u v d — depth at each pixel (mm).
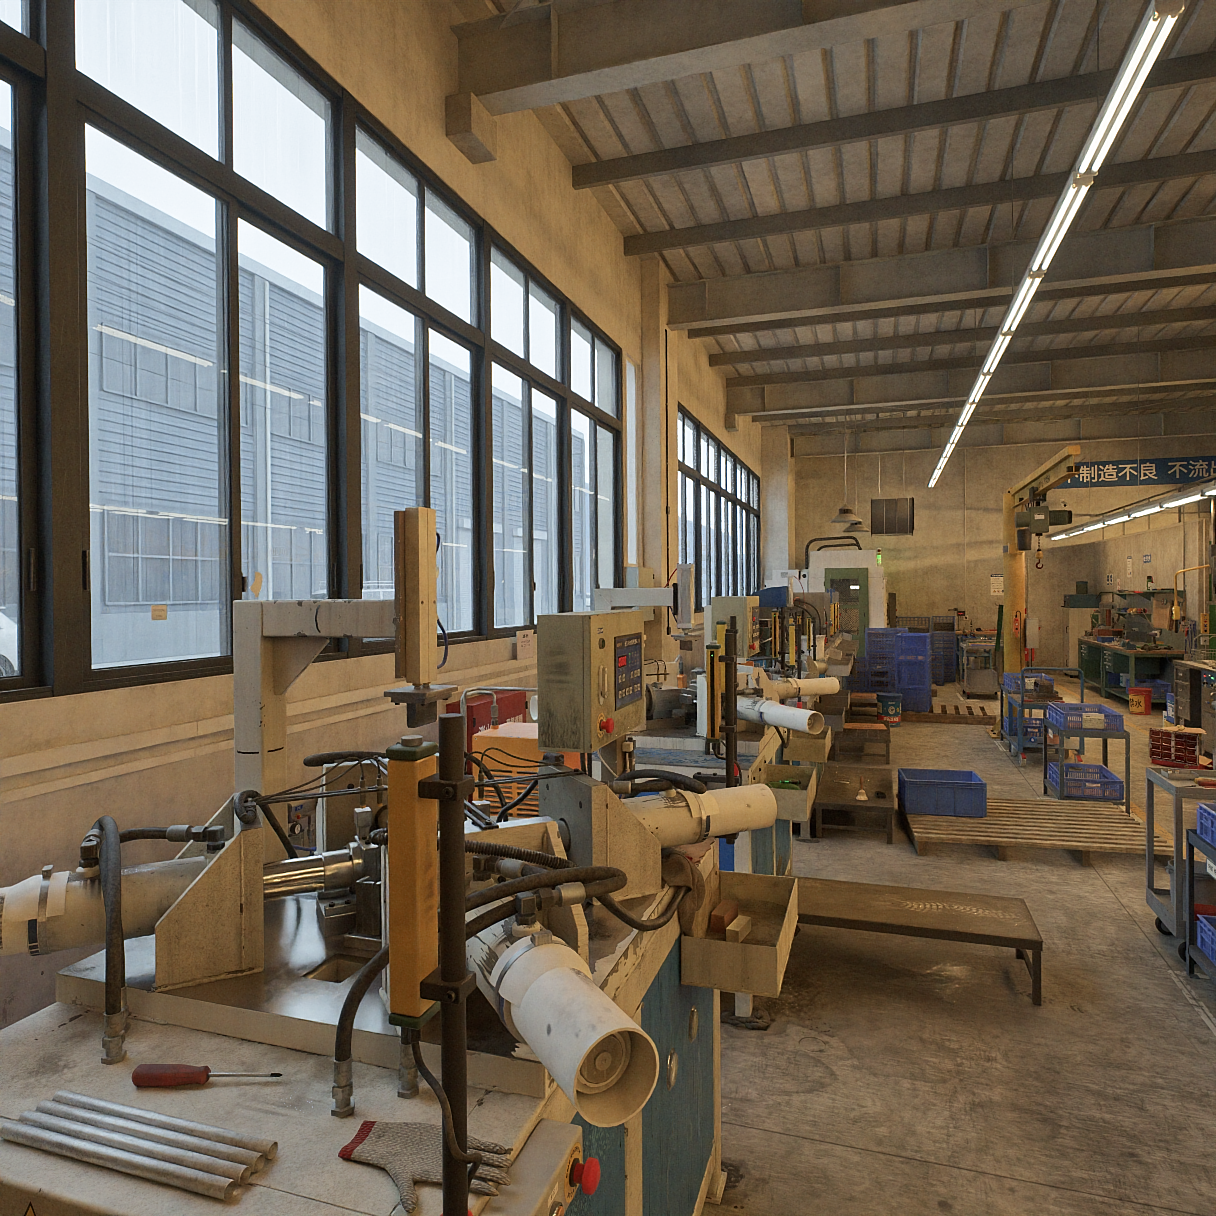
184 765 2803
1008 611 9494
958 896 3850
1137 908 4385
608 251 7245
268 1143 1031
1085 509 16048
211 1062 1244
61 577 2387
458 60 4661
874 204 6980
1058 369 11406
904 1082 2854
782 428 16470
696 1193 2089
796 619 8264
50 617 2366
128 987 1383
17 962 2258
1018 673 9140
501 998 1098
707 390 11407
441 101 4480
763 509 16601
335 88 3616
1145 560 12910
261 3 3172
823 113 5712
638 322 8140
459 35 4629
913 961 3781
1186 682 8751
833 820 6101
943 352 11508
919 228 7545
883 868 5044
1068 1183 2364
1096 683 13326
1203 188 6828
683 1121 1959
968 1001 3411
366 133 3903
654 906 1714
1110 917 4268
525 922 1176
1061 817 5668
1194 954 3545
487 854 1370
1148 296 9354
